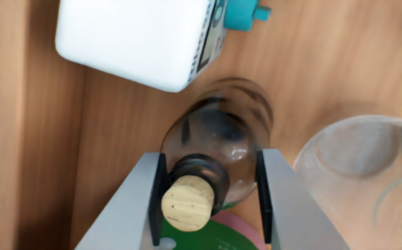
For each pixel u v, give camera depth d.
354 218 0.230
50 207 0.233
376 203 0.225
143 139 0.242
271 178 0.140
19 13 0.169
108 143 0.248
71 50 0.153
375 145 0.215
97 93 0.240
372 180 0.221
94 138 0.249
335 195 0.228
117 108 0.240
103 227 0.124
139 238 0.119
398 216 0.224
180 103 0.231
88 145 0.251
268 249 0.247
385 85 0.206
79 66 0.224
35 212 0.218
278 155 0.152
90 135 0.249
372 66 0.204
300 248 0.113
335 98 0.213
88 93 0.241
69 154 0.239
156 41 0.145
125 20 0.145
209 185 0.138
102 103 0.241
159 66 0.148
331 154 0.222
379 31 0.199
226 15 0.183
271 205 0.131
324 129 0.219
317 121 0.218
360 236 0.232
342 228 0.233
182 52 0.145
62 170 0.236
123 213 0.129
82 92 0.236
